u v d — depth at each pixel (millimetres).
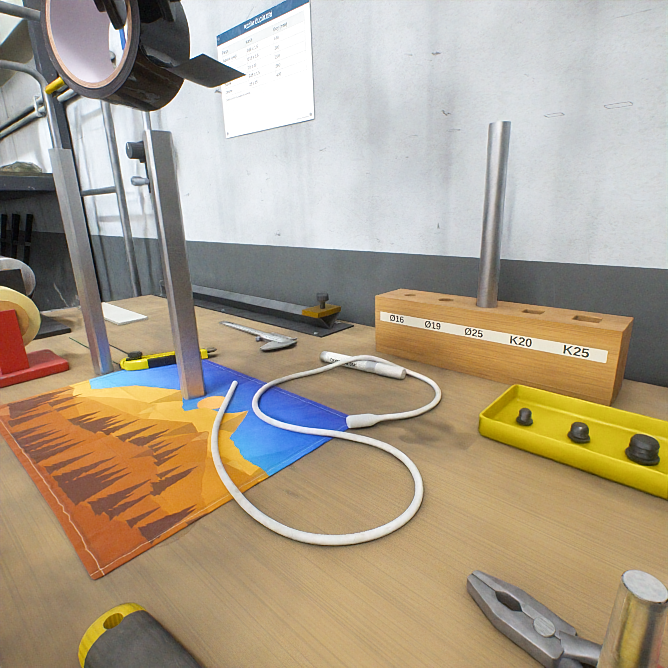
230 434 427
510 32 550
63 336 792
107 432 437
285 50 807
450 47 605
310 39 762
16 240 2398
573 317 490
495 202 510
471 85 597
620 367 466
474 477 351
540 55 533
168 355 624
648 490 323
